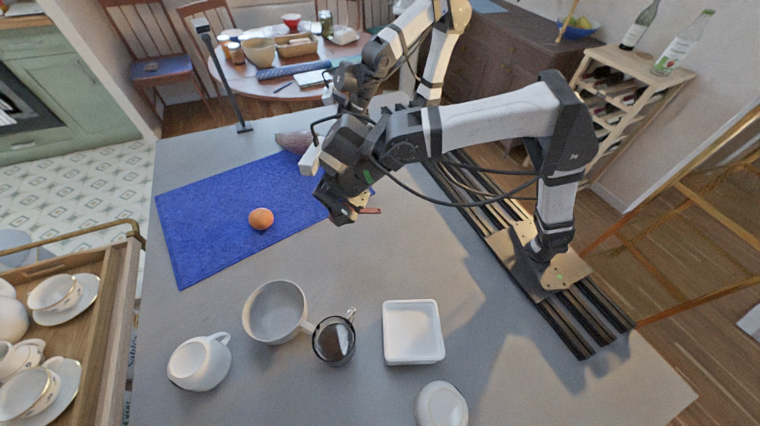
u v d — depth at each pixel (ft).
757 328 4.775
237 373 1.796
